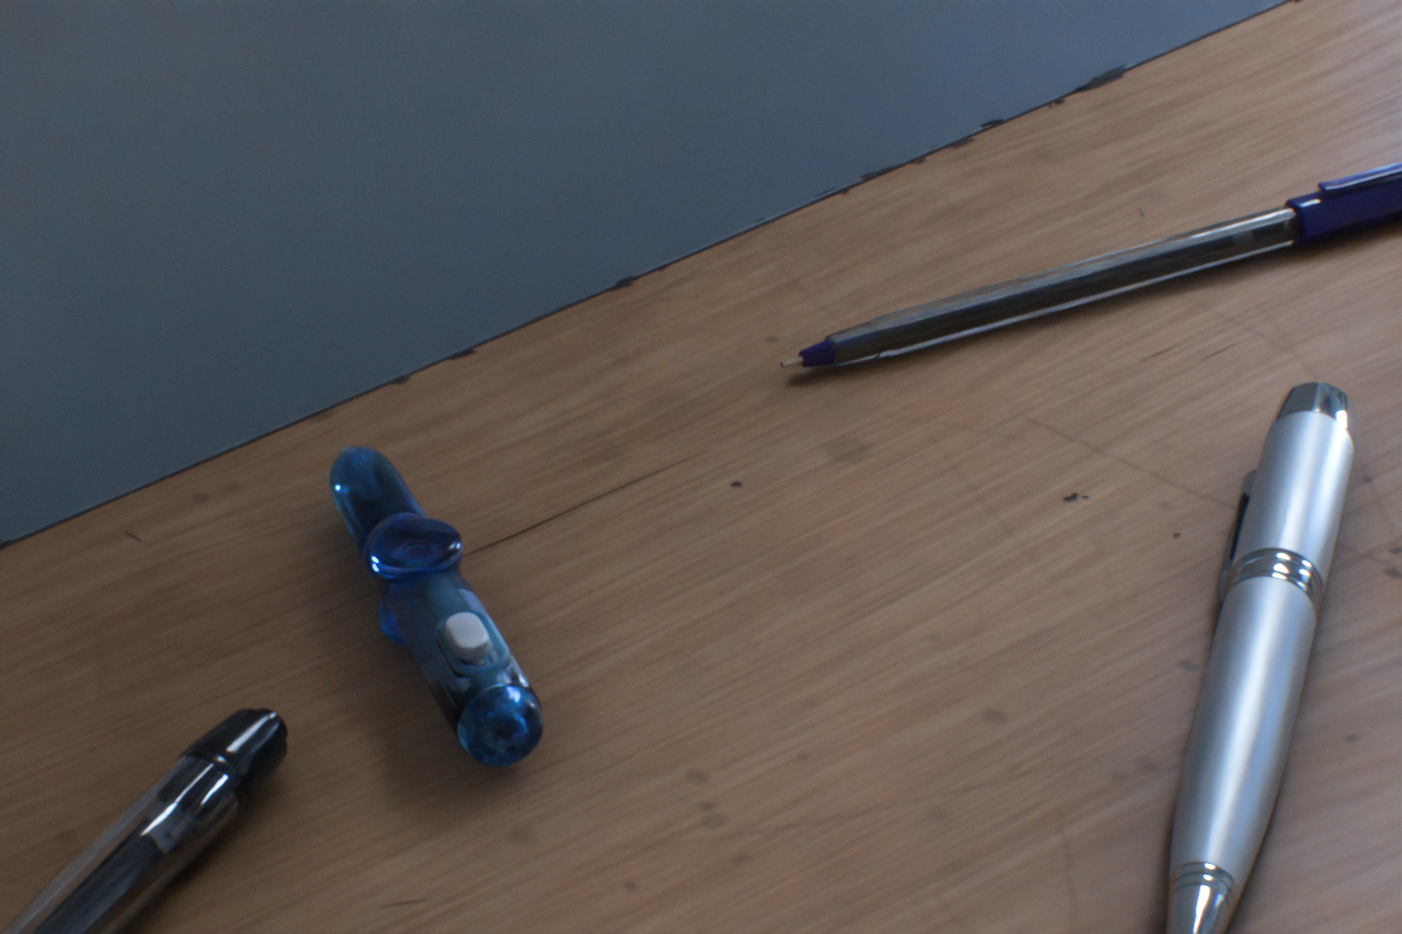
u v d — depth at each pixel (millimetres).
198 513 541
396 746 484
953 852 456
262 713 474
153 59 660
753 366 573
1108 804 464
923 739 479
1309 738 475
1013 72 820
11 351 667
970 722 482
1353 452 524
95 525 540
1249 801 444
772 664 497
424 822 468
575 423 560
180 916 453
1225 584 501
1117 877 450
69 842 468
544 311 753
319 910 453
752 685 492
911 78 798
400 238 718
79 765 484
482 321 743
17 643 512
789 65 771
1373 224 604
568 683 495
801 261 605
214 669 503
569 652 502
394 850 463
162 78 663
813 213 621
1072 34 828
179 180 676
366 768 480
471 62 711
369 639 508
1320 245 600
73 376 679
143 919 453
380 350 728
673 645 502
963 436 550
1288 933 438
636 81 743
